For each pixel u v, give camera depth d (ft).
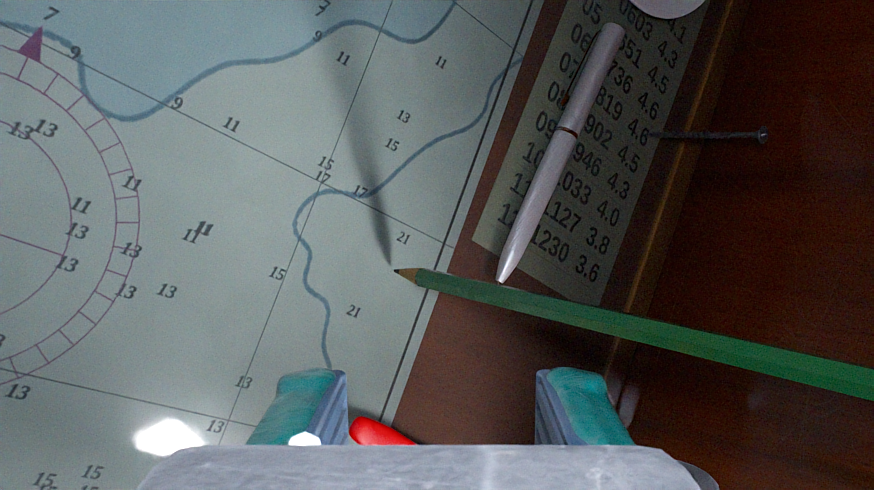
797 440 1.123
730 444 1.189
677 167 1.384
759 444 1.159
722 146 1.400
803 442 1.116
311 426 0.424
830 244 1.195
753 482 1.145
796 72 1.349
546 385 0.481
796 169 1.281
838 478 1.067
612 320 0.709
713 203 1.369
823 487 1.076
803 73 1.339
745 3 1.462
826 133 1.268
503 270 1.083
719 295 1.295
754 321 1.235
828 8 1.351
